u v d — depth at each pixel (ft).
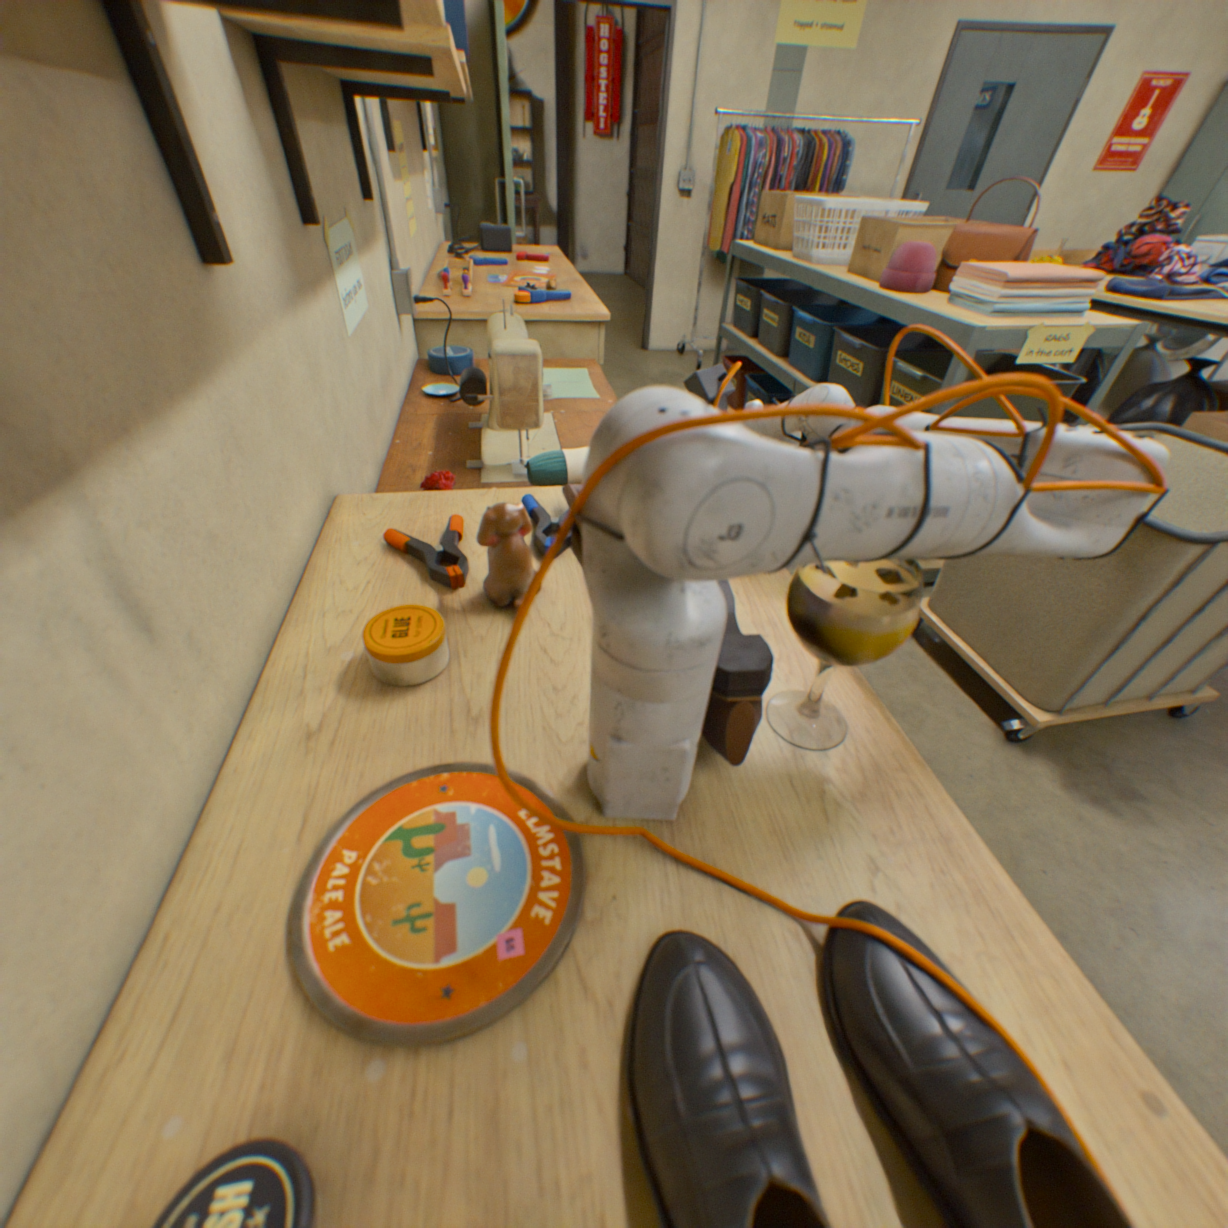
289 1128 1.067
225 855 1.451
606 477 1.057
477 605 2.298
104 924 1.200
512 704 1.897
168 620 1.467
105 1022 1.198
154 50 1.550
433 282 7.456
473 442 4.562
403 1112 1.087
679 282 15.743
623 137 24.600
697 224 14.967
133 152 1.515
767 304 9.982
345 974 1.238
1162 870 4.693
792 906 1.400
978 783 5.249
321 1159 1.038
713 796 1.657
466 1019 1.179
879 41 13.457
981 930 1.398
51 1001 1.077
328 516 2.791
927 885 1.478
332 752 1.711
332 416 3.014
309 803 1.575
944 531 1.276
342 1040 1.167
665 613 1.223
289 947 1.294
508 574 2.188
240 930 1.318
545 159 24.575
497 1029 1.191
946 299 6.682
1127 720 5.972
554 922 1.342
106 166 1.405
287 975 1.251
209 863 1.434
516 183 24.846
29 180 1.177
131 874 1.281
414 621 1.962
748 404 2.982
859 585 1.538
